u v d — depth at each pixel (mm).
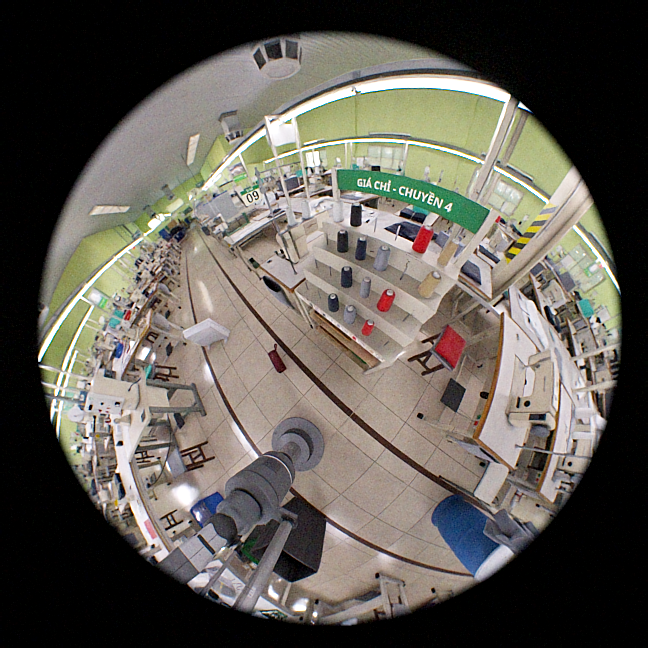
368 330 568
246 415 1193
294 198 2056
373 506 694
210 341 1536
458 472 677
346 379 1287
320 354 1427
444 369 1195
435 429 912
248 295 1952
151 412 575
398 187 345
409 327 523
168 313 2058
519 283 1575
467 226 278
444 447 850
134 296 1161
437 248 980
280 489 406
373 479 836
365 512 669
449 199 259
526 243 368
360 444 1008
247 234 1411
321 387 1276
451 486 622
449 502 504
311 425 1087
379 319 576
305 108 438
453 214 286
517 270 579
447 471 720
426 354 1017
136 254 4116
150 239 6687
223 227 1160
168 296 1988
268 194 2169
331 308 669
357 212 485
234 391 1316
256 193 414
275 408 1216
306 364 1393
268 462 527
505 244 724
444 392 1044
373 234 519
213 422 1153
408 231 1071
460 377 1079
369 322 538
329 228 632
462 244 803
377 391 1204
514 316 599
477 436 375
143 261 3342
